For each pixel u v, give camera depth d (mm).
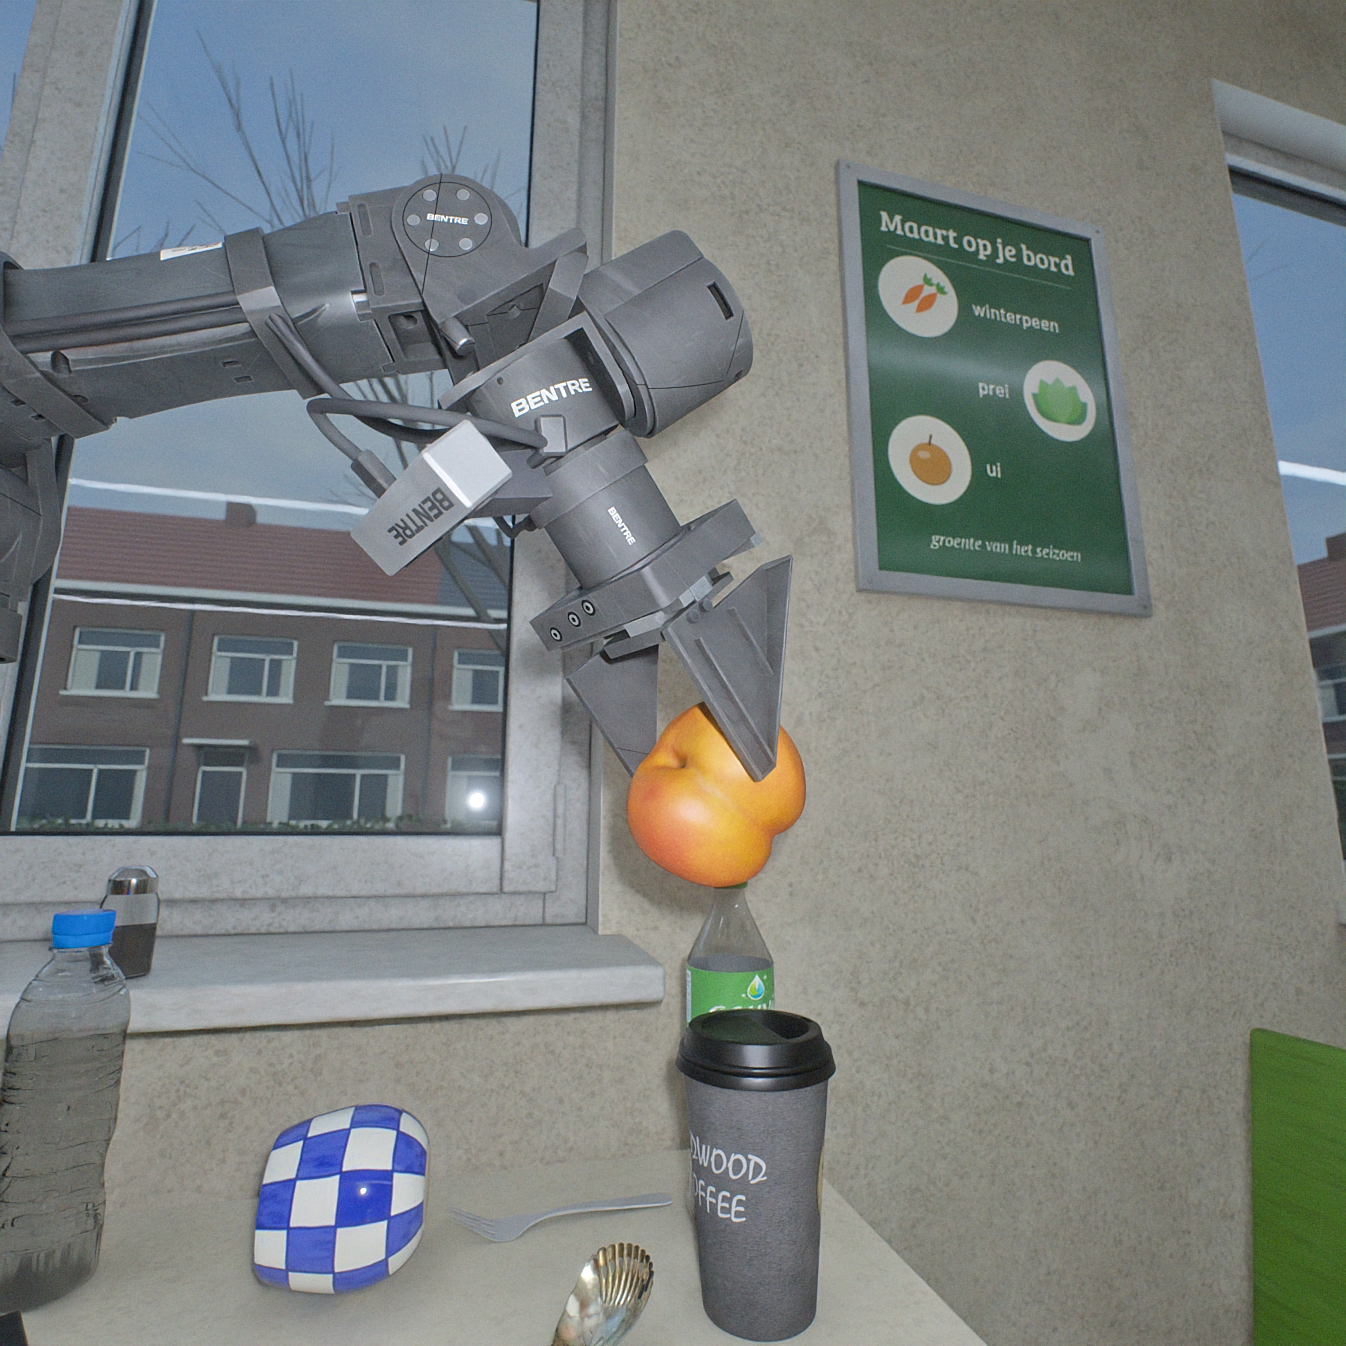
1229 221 1259
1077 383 1081
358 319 315
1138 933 948
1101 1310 843
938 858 892
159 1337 396
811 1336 402
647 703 398
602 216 1017
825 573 922
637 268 324
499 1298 433
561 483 316
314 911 772
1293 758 1074
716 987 529
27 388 300
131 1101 642
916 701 923
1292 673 1104
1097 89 1231
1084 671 1001
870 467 950
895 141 1086
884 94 1098
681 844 329
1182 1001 947
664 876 801
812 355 976
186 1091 654
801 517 927
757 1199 405
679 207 963
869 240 1026
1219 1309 883
